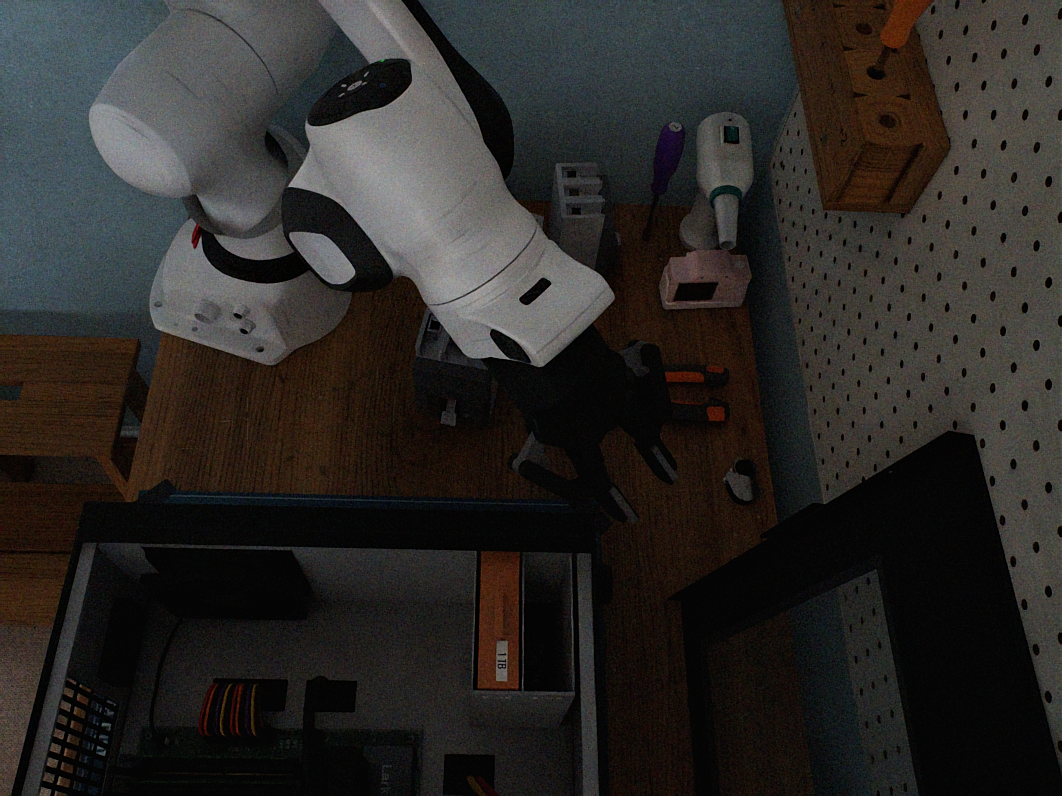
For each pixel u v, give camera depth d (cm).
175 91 70.1
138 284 137.9
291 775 77.7
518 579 73.7
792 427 101.3
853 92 65.4
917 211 68.1
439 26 96.9
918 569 62.0
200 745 80.2
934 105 65.1
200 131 71.4
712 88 104.1
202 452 97.1
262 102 75.7
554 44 98.9
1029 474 53.3
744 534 95.7
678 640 90.1
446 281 55.8
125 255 131.7
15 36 98.4
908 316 69.3
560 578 81.4
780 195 100.2
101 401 134.8
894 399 71.0
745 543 95.2
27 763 64.3
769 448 109.2
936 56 65.9
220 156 74.1
